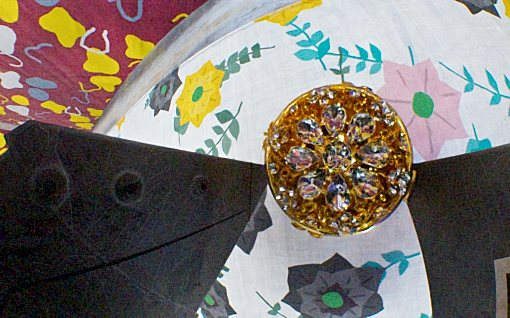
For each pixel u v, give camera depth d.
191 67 0.152
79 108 0.308
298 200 0.060
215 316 0.112
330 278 0.077
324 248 0.081
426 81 0.059
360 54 0.079
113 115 0.290
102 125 0.351
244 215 0.068
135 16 0.152
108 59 0.207
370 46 0.076
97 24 0.134
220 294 0.111
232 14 0.135
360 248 0.072
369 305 0.062
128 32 0.173
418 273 0.052
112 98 0.321
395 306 0.054
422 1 0.053
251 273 0.100
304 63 0.096
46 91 0.190
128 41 0.190
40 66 0.130
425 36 0.057
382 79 0.073
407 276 0.055
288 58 0.102
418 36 0.059
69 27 0.110
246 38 0.121
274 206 0.098
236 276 0.106
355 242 0.074
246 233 0.105
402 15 0.063
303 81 0.096
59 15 0.084
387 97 0.071
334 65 0.087
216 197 0.052
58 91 0.212
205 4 0.165
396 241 0.063
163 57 0.192
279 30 0.107
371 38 0.075
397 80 0.068
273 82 0.105
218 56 0.134
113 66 0.228
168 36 0.199
